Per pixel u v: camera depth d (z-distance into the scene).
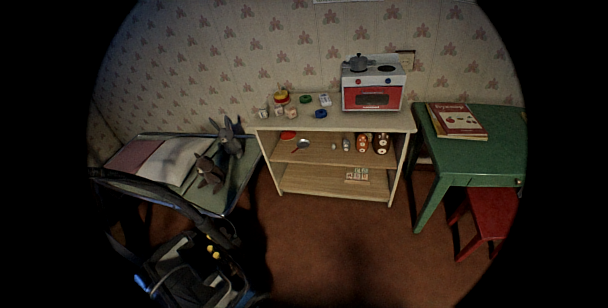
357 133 1.139
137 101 1.458
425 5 0.695
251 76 1.096
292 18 0.849
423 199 1.104
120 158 1.351
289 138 1.127
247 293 0.674
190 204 0.597
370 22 0.791
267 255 0.991
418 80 0.905
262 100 1.191
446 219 0.984
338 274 0.875
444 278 0.768
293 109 0.861
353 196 1.107
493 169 0.571
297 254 0.977
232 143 1.150
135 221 1.249
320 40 0.889
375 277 0.838
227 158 1.193
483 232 0.630
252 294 0.706
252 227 1.131
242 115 1.309
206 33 0.973
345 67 0.749
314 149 1.084
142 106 1.485
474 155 0.632
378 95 0.751
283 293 0.840
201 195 0.987
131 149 1.427
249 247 0.945
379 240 0.969
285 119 0.881
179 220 1.226
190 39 1.012
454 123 0.738
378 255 0.912
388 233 0.989
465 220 0.954
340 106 0.900
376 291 0.791
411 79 0.911
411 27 0.764
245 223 1.157
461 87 0.870
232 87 1.174
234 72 1.101
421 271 0.817
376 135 0.929
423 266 0.832
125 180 0.417
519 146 0.616
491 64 0.758
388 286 0.798
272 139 1.105
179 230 1.165
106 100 1.556
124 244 0.931
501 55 0.713
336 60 0.936
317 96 1.013
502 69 0.751
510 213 0.646
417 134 0.987
